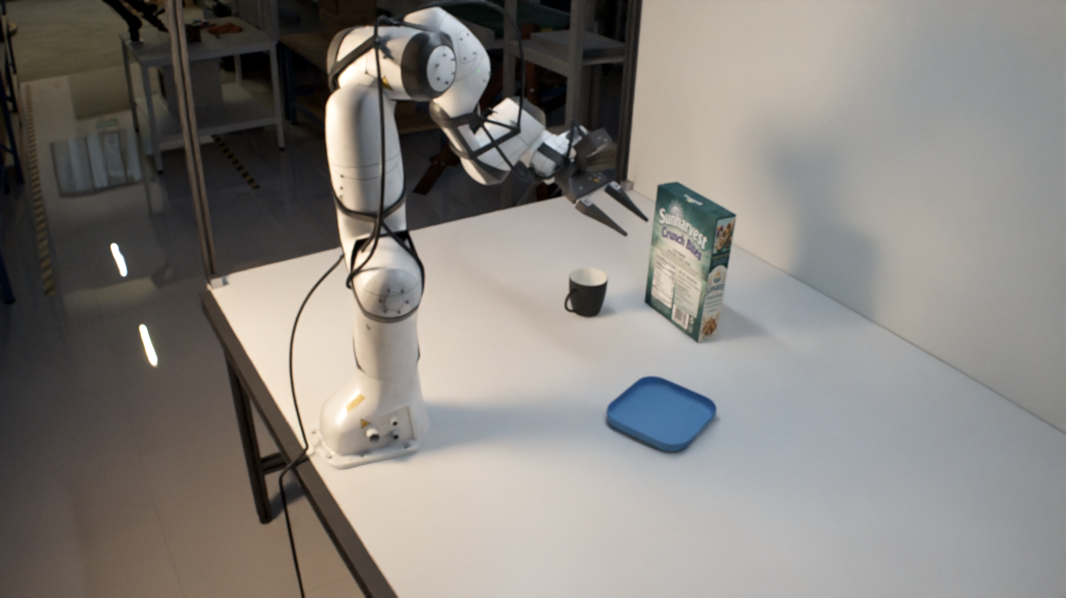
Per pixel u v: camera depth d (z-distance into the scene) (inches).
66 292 136.90
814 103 74.19
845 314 75.80
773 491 54.47
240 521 92.36
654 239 72.71
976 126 60.92
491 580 47.18
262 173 187.83
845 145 72.48
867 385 65.68
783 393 64.44
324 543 90.23
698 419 61.14
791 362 68.38
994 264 62.63
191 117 68.68
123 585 82.60
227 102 207.74
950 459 57.52
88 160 194.93
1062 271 57.63
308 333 69.81
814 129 75.01
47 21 369.83
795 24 73.47
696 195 68.73
